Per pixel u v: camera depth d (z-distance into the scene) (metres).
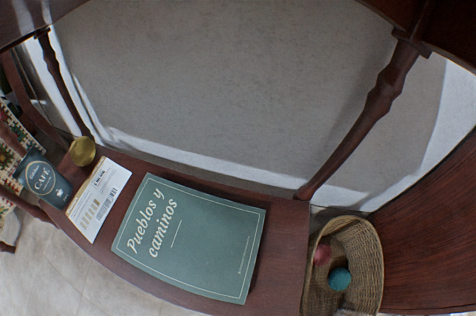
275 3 0.137
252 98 0.266
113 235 0.238
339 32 0.143
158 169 0.359
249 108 0.283
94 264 0.299
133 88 0.281
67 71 0.236
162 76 0.254
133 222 0.240
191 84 0.262
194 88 0.268
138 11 0.149
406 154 0.253
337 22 0.133
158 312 0.272
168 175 0.355
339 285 0.323
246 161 0.400
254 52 0.202
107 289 0.263
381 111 0.154
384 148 0.265
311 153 0.334
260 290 0.228
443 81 0.101
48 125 0.371
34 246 0.200
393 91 0.127
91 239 0.211
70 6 0.068
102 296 0.239
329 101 0.233
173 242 0.237
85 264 0.283
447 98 0.113
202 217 0.276
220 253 0.240
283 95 0.248
